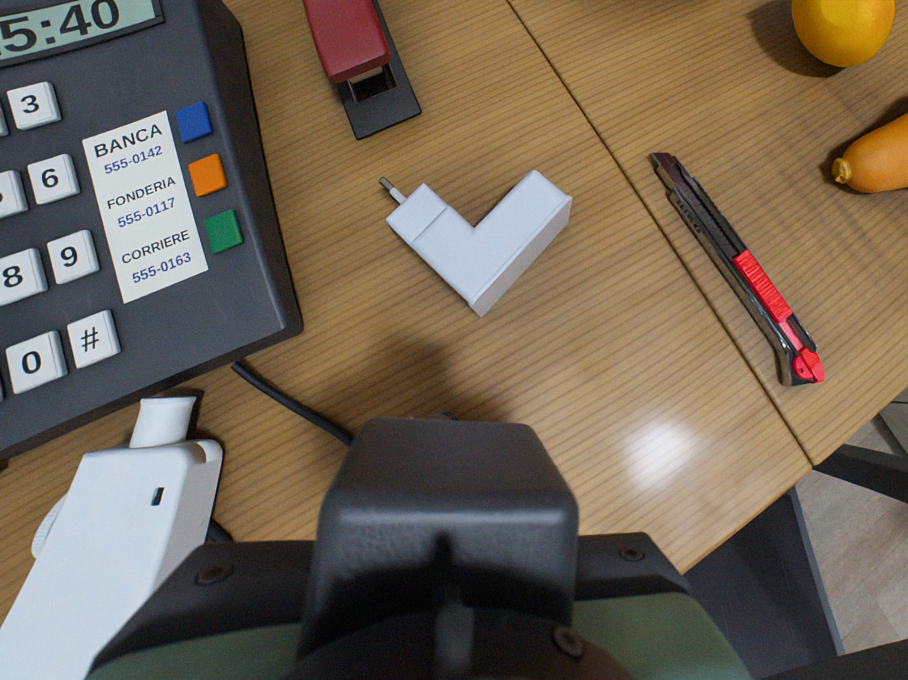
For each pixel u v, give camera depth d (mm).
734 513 210
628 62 302
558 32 308
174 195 214
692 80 299
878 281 256
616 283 250
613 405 227
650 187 271
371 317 237
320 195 260
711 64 305
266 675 52
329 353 229
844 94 302
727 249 252
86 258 200
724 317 246
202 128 219
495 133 279
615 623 63
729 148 283
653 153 271
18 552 194
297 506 202
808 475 993
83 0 226
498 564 54
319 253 248
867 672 267
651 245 259
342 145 272
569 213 245
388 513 52
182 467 182
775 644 684
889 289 254
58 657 161
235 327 207
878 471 576
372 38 237
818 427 226
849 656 279
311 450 212
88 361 192
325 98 283
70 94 217
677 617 64
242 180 223
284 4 310
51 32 221
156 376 198
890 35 325
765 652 680
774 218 267
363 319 237
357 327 235
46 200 203
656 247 258
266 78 287
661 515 209
